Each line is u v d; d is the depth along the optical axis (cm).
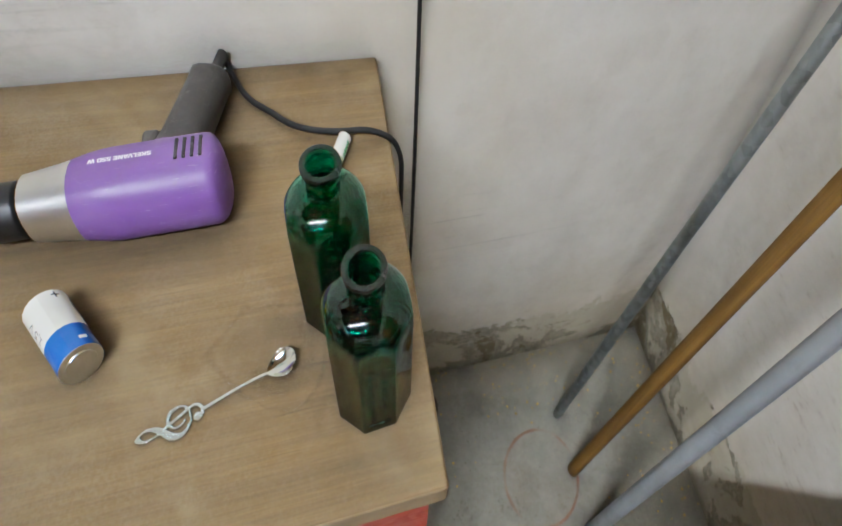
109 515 39.2
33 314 42.3
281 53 63.7
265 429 43.6
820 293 88.6
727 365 113.0
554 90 79.9
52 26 54.7
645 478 99.9
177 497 40.4
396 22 65.1
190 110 52.8
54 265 48.0
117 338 45.6
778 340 98.5
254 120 59.2
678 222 116.7
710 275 115.3
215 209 48.9
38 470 40.0
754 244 101.8
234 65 63.1
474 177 88.3
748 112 96.7
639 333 147.1
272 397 44.9
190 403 43.8
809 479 95.0
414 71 70.7
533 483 125.0
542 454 128.6
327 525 41.2
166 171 46.5
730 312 81.9
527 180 92.6
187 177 46.9
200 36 59.6
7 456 40.2
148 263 49.3
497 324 126.0
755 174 99.6
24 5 52.7
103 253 49.2
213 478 41.3
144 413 42.9
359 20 63.6
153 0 55.7
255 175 55.7
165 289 48.3
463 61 71.7
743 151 76.3
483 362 138.0
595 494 125.7
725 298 82.1
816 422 92.2
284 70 63.6
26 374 43.2
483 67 73.4
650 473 98.5
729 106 94.0
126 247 49.8
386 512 43.2
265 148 57.5
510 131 83.3
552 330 136.5
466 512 120.1
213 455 42.1
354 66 65.5
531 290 119.4
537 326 132.5
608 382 140.0
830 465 90.3
